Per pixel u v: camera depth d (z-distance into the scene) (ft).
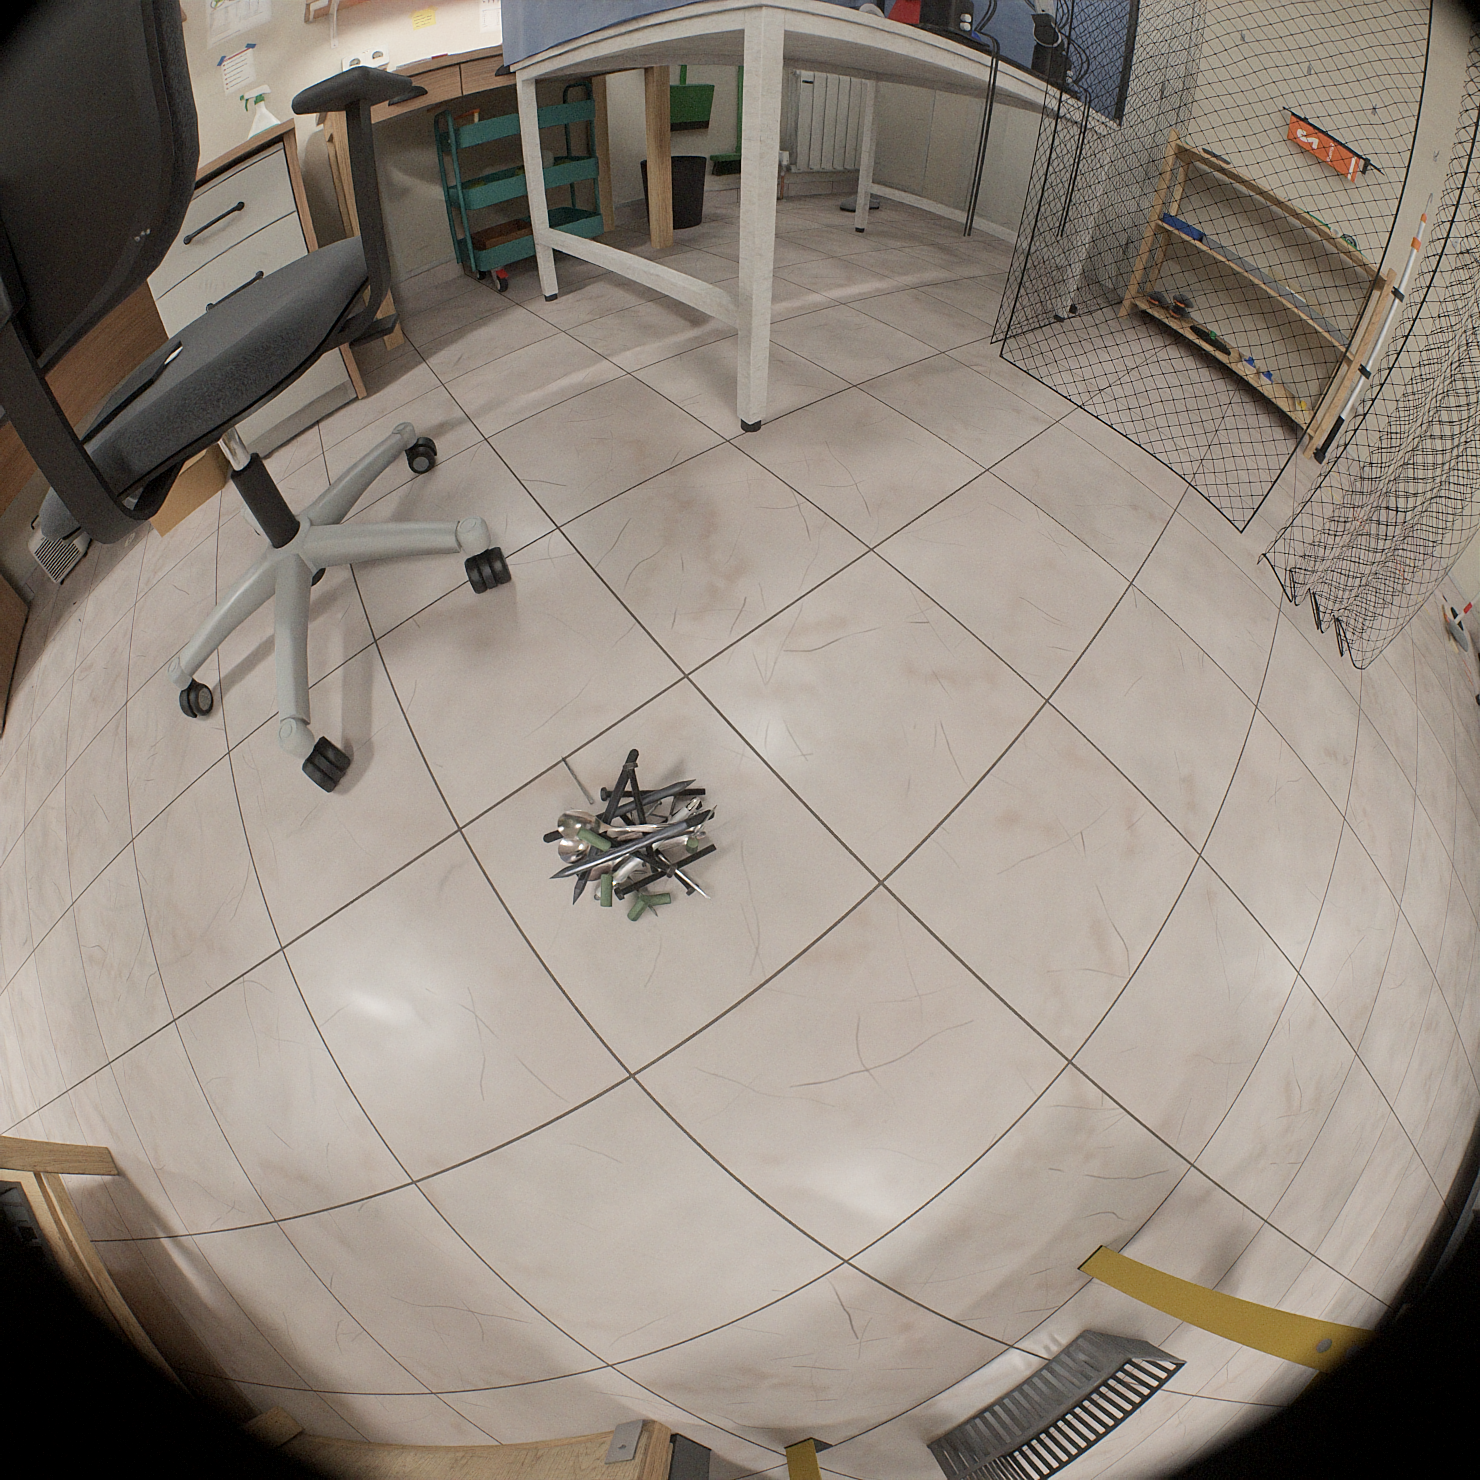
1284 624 2.340
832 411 3.130
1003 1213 0.901
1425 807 1.454
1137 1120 1.027
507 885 1.619
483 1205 0.899
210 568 2.413
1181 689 2.087
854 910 1.620
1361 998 0.951
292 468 2.942
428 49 2.550
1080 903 1.583
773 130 1.650
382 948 1.423
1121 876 1.624
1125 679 2.120
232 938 1.284
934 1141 1.129
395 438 2.518
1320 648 2.240
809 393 3.239
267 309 1.031
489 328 3.937
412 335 4.032
